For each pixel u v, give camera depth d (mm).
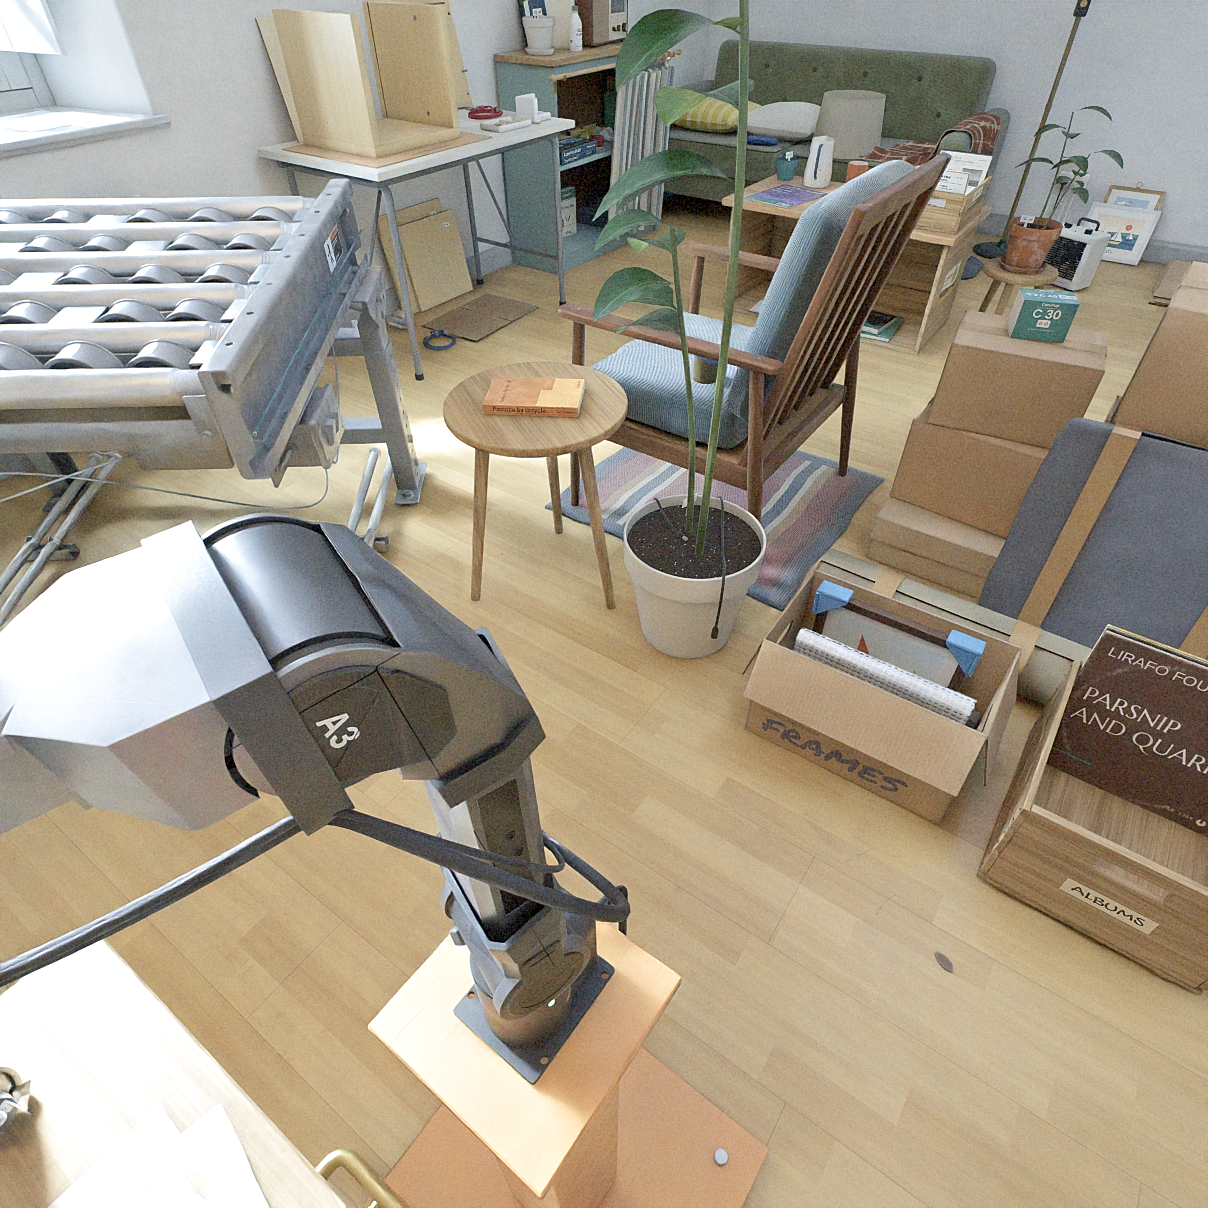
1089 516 1555
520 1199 948
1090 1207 990
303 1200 412
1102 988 1192
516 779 322
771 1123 1060
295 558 238
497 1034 516
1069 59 3489
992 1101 1079
